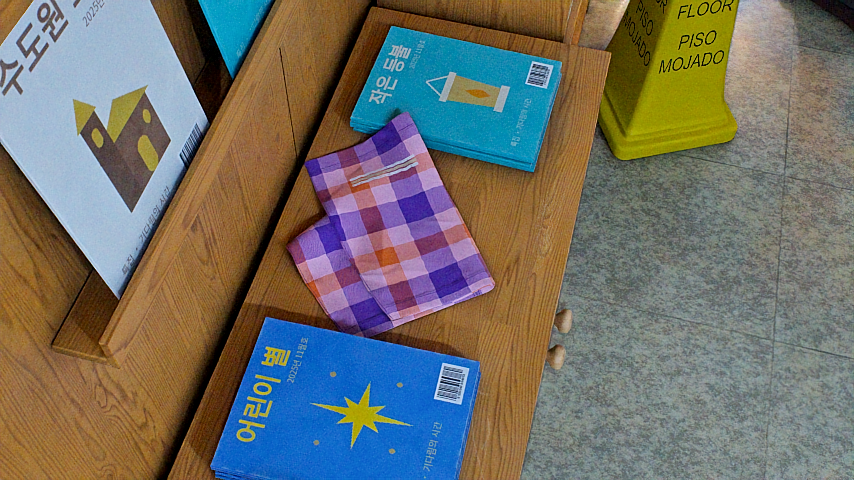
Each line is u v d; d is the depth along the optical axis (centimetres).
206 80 92.8
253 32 92.8
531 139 129.9
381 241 122.6
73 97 68.1
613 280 207.8
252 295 118.6
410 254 121.8
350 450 103.9
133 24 73.9
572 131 134.4
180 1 85.9
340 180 128.4
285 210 126.0
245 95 90.4
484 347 114.9
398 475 102.4
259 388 107.9
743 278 208.5
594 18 254.2
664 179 223.7
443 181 129.1
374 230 123.5
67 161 68.3
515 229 124.7
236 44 89.8
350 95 137.7
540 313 117.6
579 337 199.7
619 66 225.7
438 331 116.0
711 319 202.5
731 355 197.8
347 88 138.5
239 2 89.5
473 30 145.6
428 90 134.8
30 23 63.0
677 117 223.4
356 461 103.2
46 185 66.4
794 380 194.7
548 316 117.4
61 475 83.5
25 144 63.9
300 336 111.7
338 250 121.8
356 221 124.0
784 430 188.5
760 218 217.7
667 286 207.1
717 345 199.0
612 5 257.1
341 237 122.6
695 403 191.5
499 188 128.5
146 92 76.7
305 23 122.8
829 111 236.4
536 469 183.4
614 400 191.7
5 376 71.0
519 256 122.4
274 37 94.8
